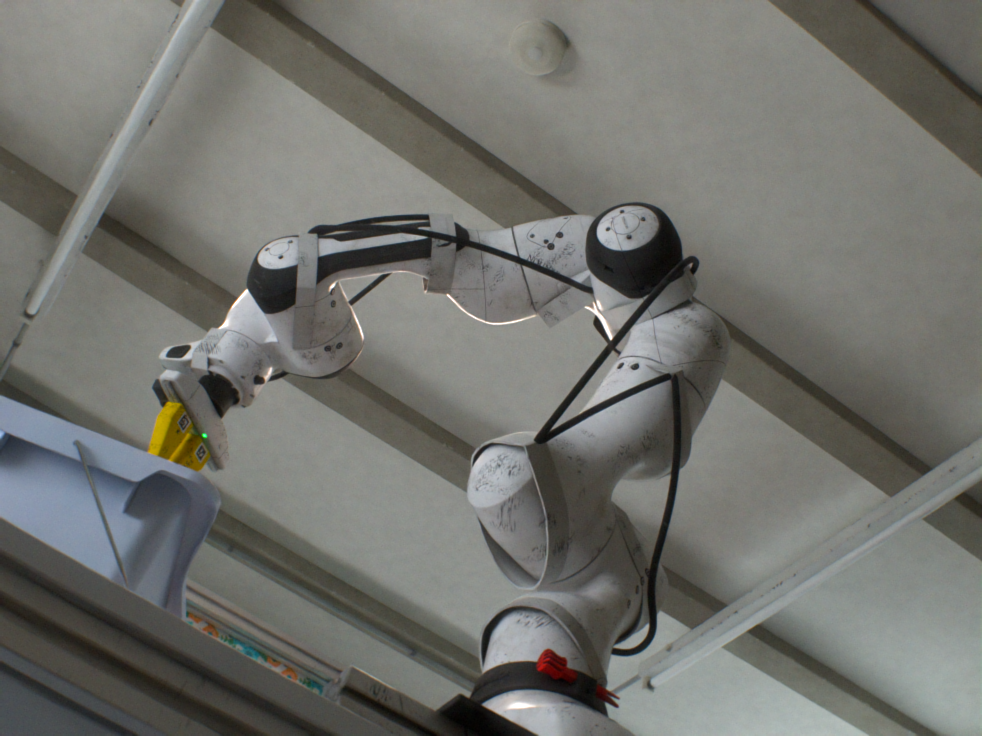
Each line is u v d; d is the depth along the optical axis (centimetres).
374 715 80.9
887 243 239.0
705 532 300.5
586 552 115.6
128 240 268.2
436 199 251.4
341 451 304.7
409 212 254.7
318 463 309.1
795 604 312.0
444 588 332.4
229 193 259.6
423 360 280.4
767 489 287.5
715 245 246.6
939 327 249.4
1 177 261.2
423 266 139.5
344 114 236.3
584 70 226.9
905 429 268.4
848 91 220.0
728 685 338.7
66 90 249.7
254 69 239.0
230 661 75.6
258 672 76.3
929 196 230.6
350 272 139.1
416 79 234.3
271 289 137.7
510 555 118.1
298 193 256.5
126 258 269.8
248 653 227.4
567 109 232.8
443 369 281.1
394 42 230.0
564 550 114.6
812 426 266.0
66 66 245.8
